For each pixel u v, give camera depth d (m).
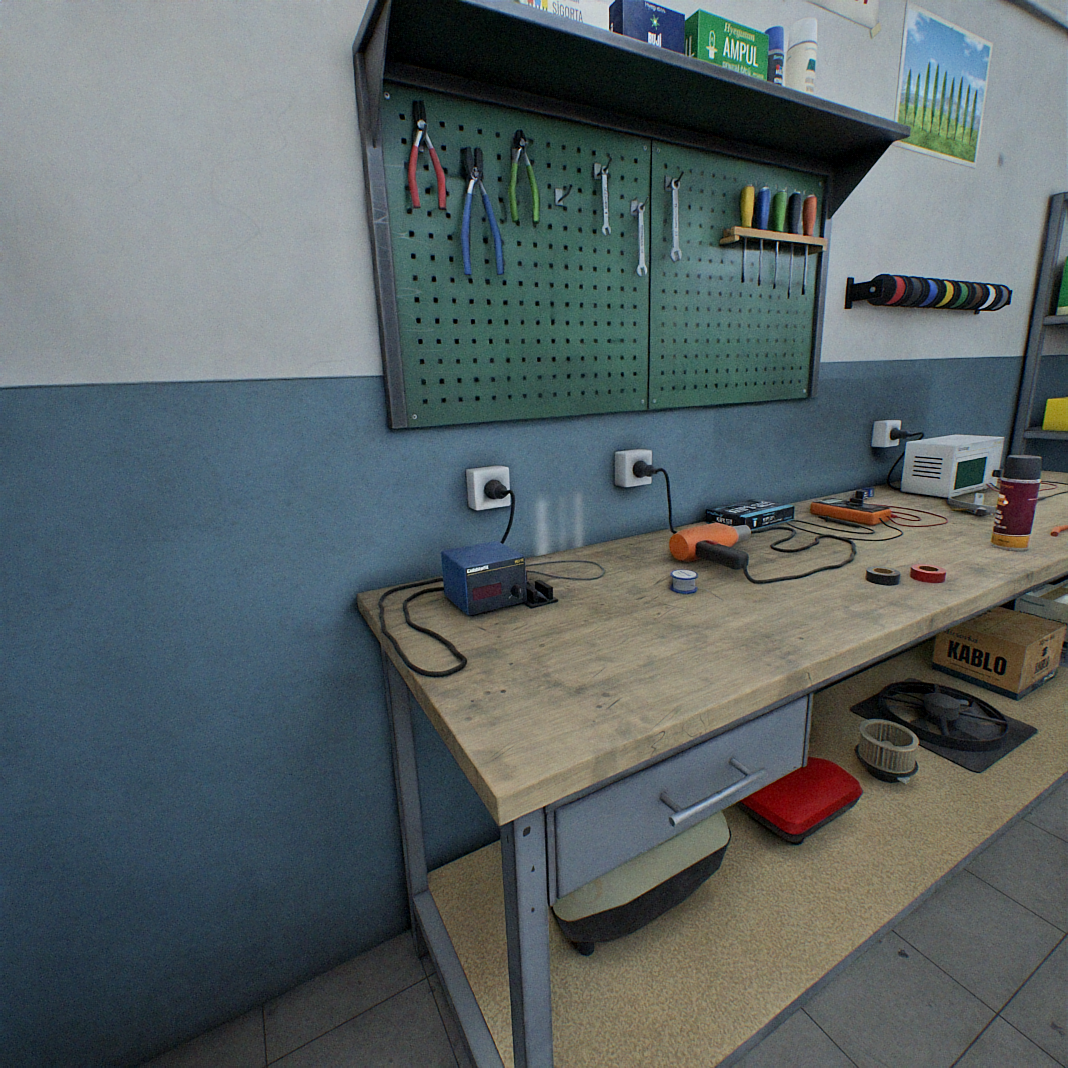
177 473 0.936
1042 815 1.602
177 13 0.826
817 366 1.629
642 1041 0.943
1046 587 2.488
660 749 0.650
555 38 0.906
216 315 0.920
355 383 1.046
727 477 1.580
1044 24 1.916
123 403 0.883
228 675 1.035
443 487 1.171
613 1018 0.978
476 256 1.092
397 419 1.065
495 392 1.165
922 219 1.791
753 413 1.582
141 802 1.004
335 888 1.225
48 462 0.852
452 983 1.049
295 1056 1.096
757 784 0.813
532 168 1.113
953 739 1.616
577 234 1.188
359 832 1.228
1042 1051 1.054
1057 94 2.040
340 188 0.973
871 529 1.387
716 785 0.765
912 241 1.788
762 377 1.544
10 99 0.760
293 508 1.035
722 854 1.164
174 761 1.018
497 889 1.238
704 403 1.457
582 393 1.293
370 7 0.827
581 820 0.651
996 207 1.986
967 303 1.830
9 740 0.893
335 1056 1.094
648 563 1.217
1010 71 1.872
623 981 1.038
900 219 1.737
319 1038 1.125
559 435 1.284
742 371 1.502
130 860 1.013
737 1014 0.976
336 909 1.236
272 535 1.026
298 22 0.899
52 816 0.942
